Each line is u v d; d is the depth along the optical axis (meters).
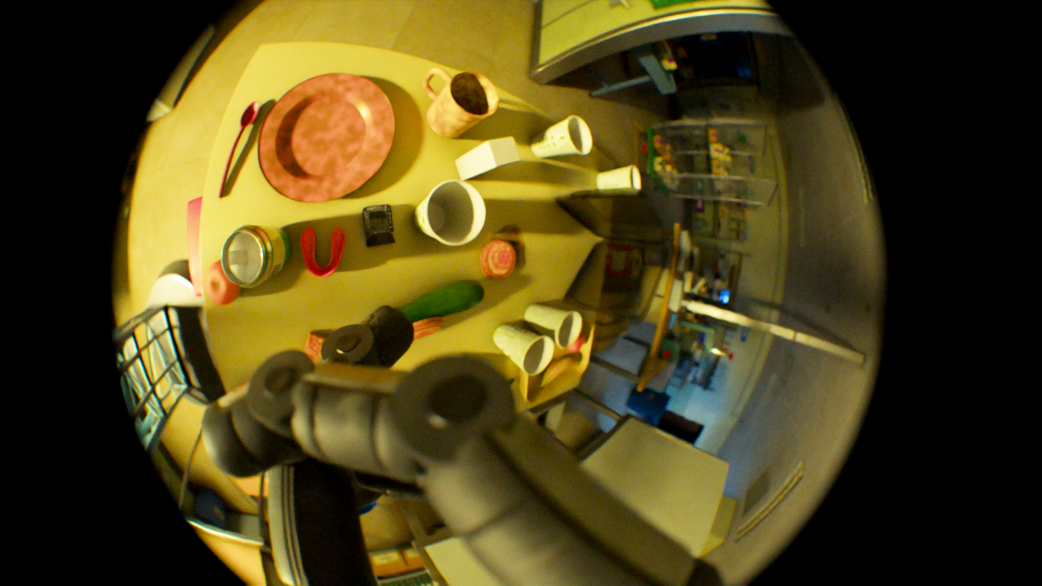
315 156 0.221
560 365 0.584
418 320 0.332
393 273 0.333
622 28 0.557
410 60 0.250
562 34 0.873
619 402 3.481
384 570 0.868
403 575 0.965
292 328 0.250
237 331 0.191
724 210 3.737
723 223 3.809
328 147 0.228
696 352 3.984
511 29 0.982
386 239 0.313
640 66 1.894
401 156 0.298
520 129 0.406
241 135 0.133
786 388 1.328
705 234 4.281
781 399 1.357
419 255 0.352
